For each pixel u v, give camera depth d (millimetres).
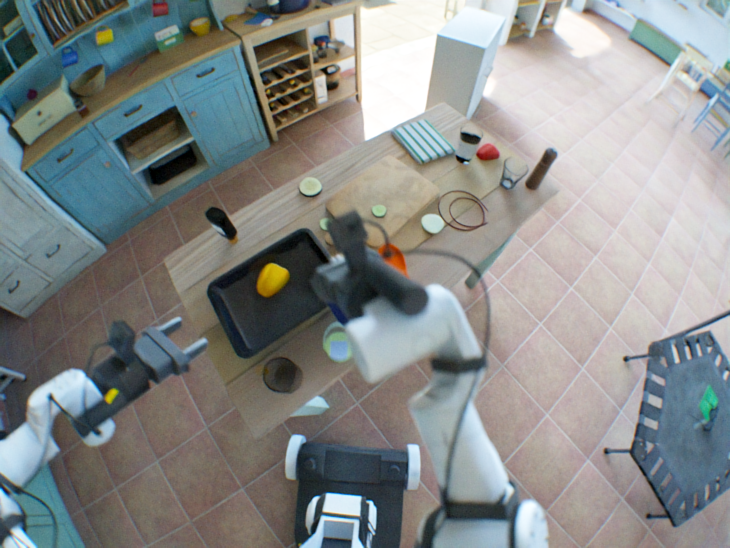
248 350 728
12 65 790
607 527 1102
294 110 2360
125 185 1675
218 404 1420
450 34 1808
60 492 1036
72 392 331
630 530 1069
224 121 1884
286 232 914
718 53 3039
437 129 1158
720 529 876
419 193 974
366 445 1361
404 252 345
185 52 1482
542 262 1862
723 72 2226
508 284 1784
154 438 1303
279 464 1301
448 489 255
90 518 1010
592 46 3663
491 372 1537
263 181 2128
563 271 1834
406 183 993
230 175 2156
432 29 3434
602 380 1502
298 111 2353
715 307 1706
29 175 1163
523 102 2706
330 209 935
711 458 999
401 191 976
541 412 1432
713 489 898
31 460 236
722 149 2763
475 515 256
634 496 1167
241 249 882
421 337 300
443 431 283
